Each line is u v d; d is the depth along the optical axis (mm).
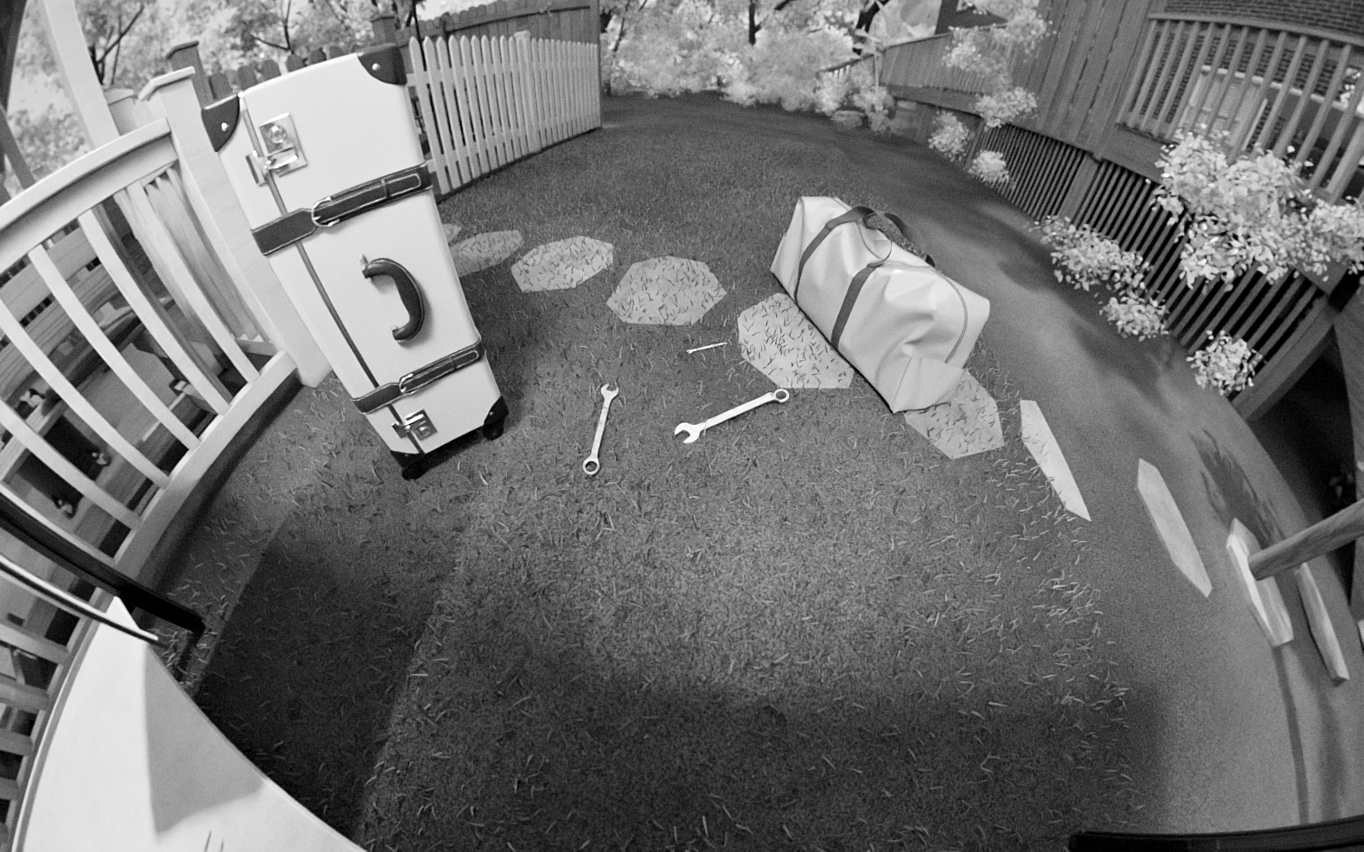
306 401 891
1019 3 1434
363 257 424
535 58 2419
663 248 1531
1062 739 416
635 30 7889
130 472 504
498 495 747
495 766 431
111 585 254
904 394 902
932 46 4192
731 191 2183
